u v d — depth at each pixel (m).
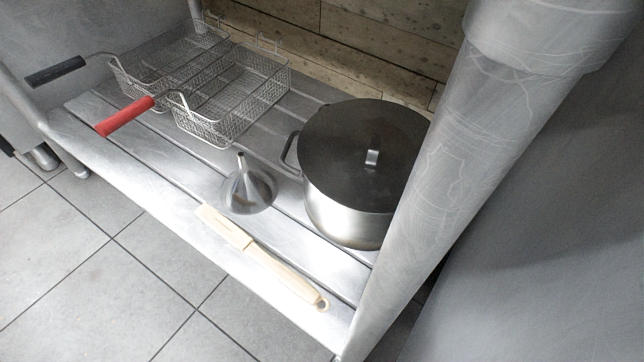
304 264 0.602
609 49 0.089
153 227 0.864
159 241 0.841
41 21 0.768
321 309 0.525
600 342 0.112
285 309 0.554
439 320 0.404
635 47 0.255
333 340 0.528
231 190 0.653
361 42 0.817
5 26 0.721
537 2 0.083
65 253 0.816
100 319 0.727
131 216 0.882
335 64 0.904
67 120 0.805
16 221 0.865
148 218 0.879
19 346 0.692
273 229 0.642
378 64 0.825
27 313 0.731
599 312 0.121
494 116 0.112
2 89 0.702
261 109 0.845
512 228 0.310
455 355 0.262
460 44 0.681
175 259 0.813
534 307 0.175
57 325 0.718
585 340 0.120
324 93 0.889
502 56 0.095
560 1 0.080
